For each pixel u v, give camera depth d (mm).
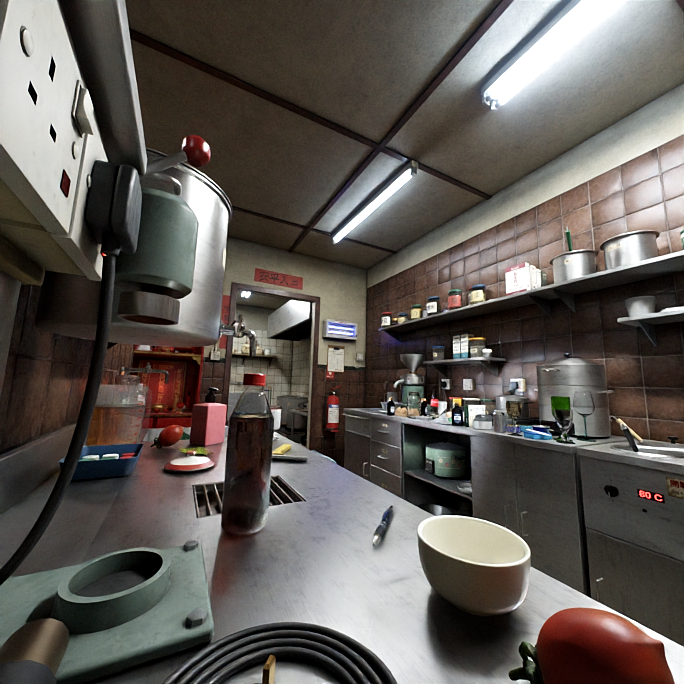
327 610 281
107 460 627
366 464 2631
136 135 223
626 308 1654
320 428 3548
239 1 1259
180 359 2948
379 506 527
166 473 679
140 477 646
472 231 2613
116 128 217
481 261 2505
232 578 322
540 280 1977
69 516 455
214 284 527
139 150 238
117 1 145
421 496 2286
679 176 1518
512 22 1303
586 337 1805
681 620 982
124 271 280
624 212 1701
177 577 302
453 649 243
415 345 3118
